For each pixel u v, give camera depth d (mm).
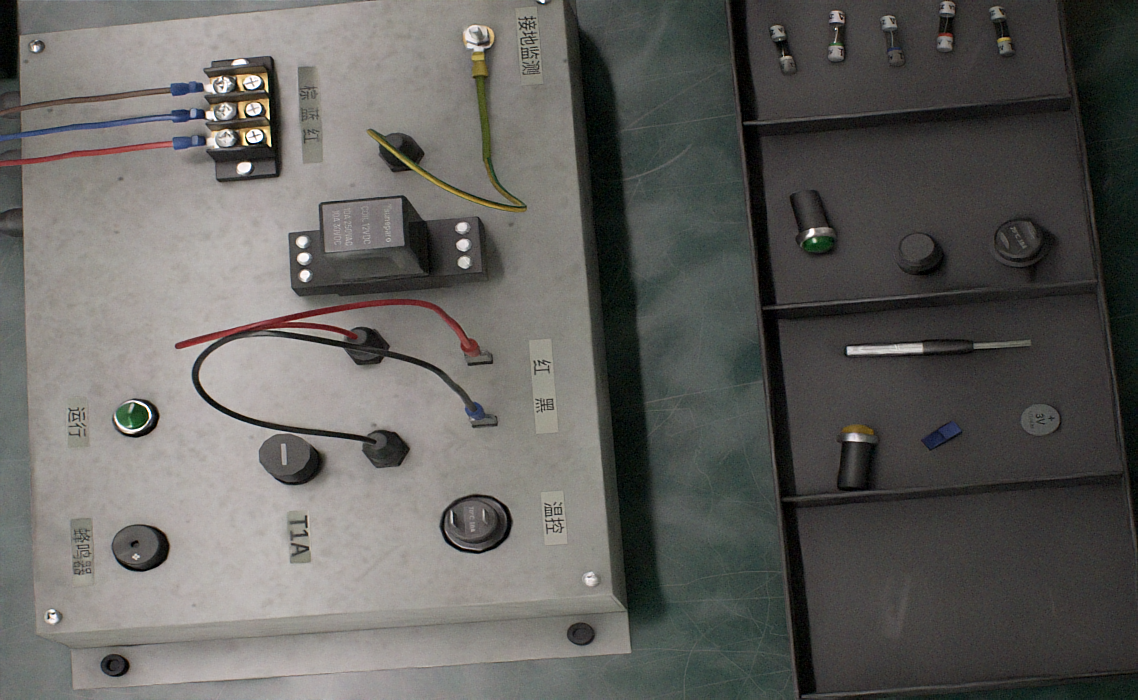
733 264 1034
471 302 999
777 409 1016
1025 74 1039
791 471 1009
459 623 1009
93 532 992
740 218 1038
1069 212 1023
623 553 1010
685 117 1051
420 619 996
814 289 1026
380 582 976
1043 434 1001
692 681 995
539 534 974
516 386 989
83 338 1012
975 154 1033
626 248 1040
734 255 1035
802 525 1004
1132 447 1000
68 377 1008
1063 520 994
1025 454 1002
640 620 1003
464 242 986
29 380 1010
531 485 979
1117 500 994
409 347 997
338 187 1016
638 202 1044
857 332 1020
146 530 982
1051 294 1013
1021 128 1034
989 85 1040
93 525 993
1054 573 989
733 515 1009
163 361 1006
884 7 1052
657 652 999
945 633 988
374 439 971
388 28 1030
